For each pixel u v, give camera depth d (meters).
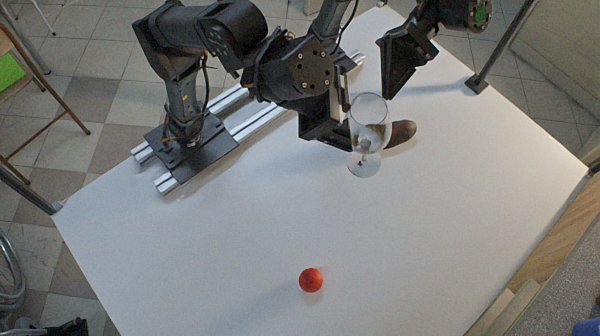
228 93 1.134
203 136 1.045
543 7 2.168
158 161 1.067
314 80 0.459
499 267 0.973
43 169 1.938
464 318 0.911
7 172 0.799
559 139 2.183
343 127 0.580
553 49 2.267
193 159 1.023
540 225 1.032
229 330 0.877
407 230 1.009
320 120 0.553
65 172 1.937
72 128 2.059
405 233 1.005
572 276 0.891
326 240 0.987
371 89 1.218
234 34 0.465
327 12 0.954
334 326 0.892
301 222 1.006
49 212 0.964
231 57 0.487
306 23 2.500
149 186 1.031
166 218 0.993
